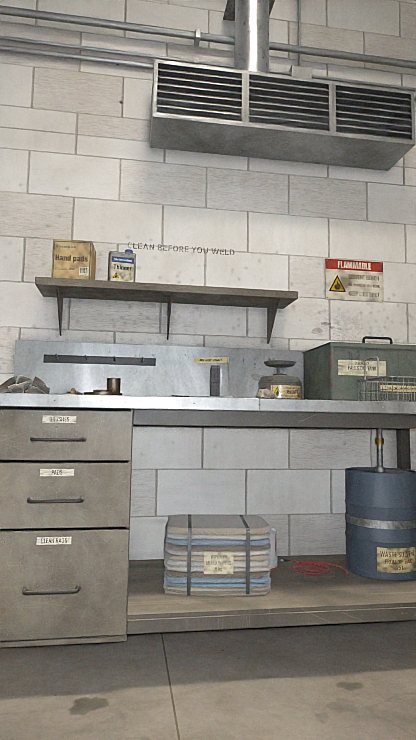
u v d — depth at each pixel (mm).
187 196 2407
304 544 2331
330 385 1990
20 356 2180
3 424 1530
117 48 2424
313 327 2441
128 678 1638
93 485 1554
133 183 2372
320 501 2364
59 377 2196
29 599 1494
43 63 2361
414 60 2676
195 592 1726
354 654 1831
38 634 1488
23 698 1511
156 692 1556
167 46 2469
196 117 2184
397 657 1813
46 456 1541
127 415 1591
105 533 1546
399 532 1946
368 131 2587
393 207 2572
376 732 1371
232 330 2376
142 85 2425
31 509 1519
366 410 1698
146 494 2241
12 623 1480
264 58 2294
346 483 2102
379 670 1715
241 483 2313
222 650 1848
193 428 2303
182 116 2174
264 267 2432
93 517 1545
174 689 1575
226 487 2301
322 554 2340
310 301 2452
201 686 1595
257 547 1750
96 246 2315
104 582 1531
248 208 2449
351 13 2645
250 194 2458
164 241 2367
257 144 2358
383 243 2544
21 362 2178
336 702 1515
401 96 2402
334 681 1638
